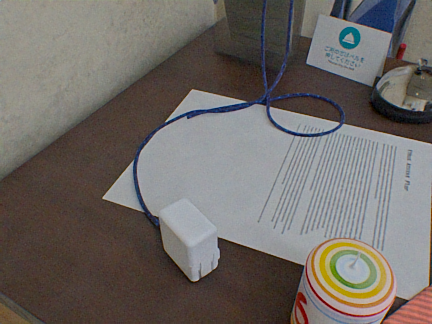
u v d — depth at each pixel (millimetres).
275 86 540
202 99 517
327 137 461
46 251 348
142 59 578
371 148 448
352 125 478
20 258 343
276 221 372
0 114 408
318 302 238
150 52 589
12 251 348
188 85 541
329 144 452
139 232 363
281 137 461
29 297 317
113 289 322
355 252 252
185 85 541
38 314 307
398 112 476
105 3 479
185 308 311
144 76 558
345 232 364
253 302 314
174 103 510
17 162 448
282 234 362
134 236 360
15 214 378
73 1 437
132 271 334
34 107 442
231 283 326
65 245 353
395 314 303
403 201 391
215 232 302
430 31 1903
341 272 241
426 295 312
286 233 362
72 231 364
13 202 389
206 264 319
